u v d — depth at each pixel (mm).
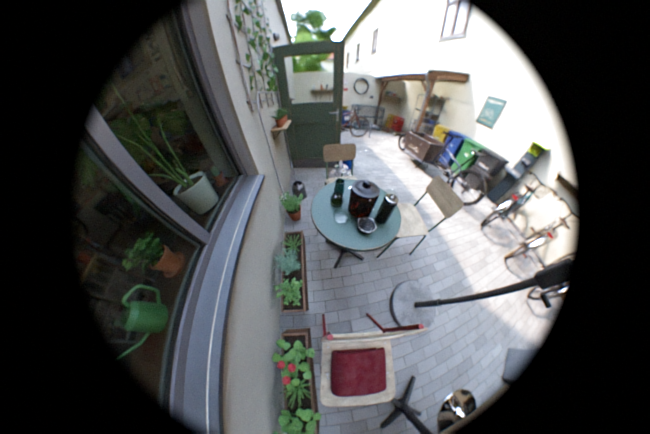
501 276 868
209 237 484
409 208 1109
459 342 602
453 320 742
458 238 1319
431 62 2250
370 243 605
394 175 2302
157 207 257
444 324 741
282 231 1463
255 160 861
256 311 603
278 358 513
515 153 1193
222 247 514
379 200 806
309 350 578
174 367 151
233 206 691
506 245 1118
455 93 2054
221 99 491
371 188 592
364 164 2571
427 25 1603
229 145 666
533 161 859
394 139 3959
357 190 599
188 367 184
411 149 2508
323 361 440
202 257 425
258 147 914
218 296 375
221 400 154
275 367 576
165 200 283
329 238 632
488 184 1916
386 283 1076
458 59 1506
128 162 157
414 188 2035
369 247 591
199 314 313
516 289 211
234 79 491
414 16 1716
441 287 969
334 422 361
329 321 890
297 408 371
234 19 309
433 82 1840
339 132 1903
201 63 314
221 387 183
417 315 792
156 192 250
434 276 1055
